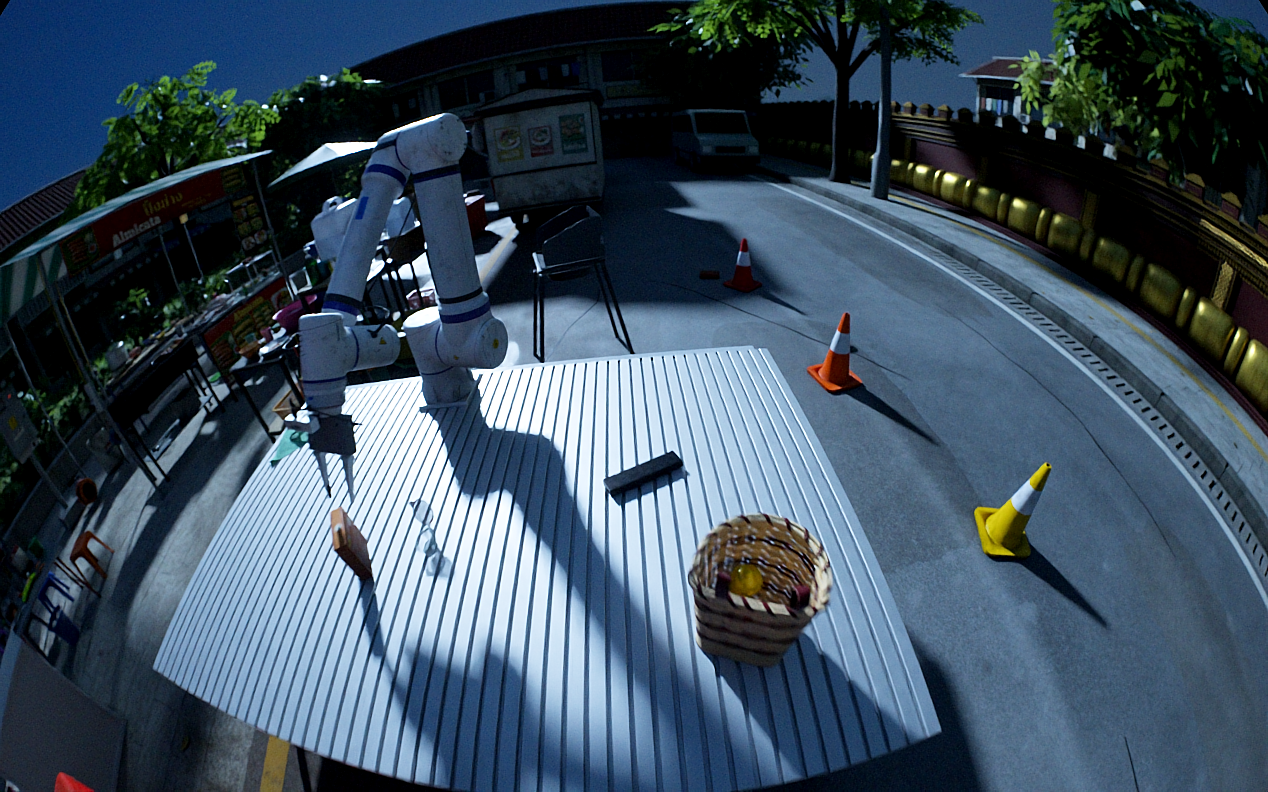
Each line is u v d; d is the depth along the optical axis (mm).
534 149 5451
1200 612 604
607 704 628
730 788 480
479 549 900
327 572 834
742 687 632
